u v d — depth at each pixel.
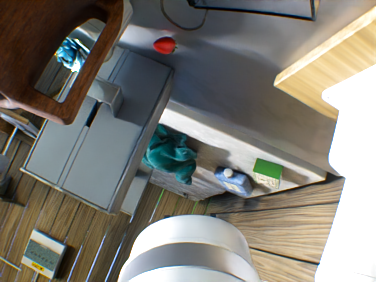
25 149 2.206
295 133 0.498
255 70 0.379
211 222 0.193
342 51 0.258
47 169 0.401
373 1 0.205
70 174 0.404
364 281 0.204
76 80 0.206
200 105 0.550
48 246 1.998
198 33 0.354
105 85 0.383
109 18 0.220
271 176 0.669
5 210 2.082
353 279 0.209
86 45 0.330
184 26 0.351
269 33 0.304
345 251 0.226
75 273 2.060
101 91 0.381
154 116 0.457
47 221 2.115
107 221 2.180
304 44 0.296
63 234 2.112
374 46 0.231
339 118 0.288
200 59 0.407
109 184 0.408
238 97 0.465
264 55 0.343
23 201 2.120
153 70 0.452
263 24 0.295
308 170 0.649
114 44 0.342
